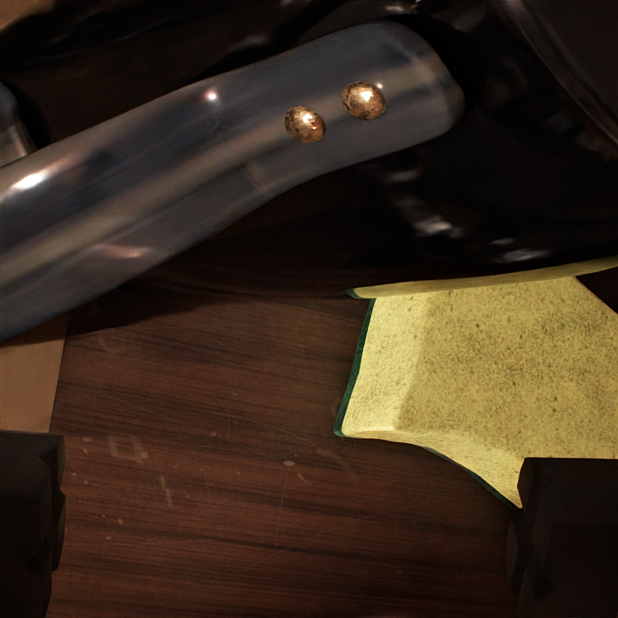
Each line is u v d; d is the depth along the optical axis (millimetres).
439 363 346
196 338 341
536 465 144
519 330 362
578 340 374
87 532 316
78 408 321
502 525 382
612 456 371
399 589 359
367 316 364
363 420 346
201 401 338
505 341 359
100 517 318
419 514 367
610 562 135
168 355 336
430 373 344
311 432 354
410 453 370
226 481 338
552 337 368
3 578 135
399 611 358
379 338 357
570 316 374
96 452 321
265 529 341
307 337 359
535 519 144
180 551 327
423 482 370
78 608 311
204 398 339
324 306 364
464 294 355
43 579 136
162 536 326
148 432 329
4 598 136
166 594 323
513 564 149
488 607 374
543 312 368
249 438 344
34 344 317
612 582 136
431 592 365
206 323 343
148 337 334
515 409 357
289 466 348
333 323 364
